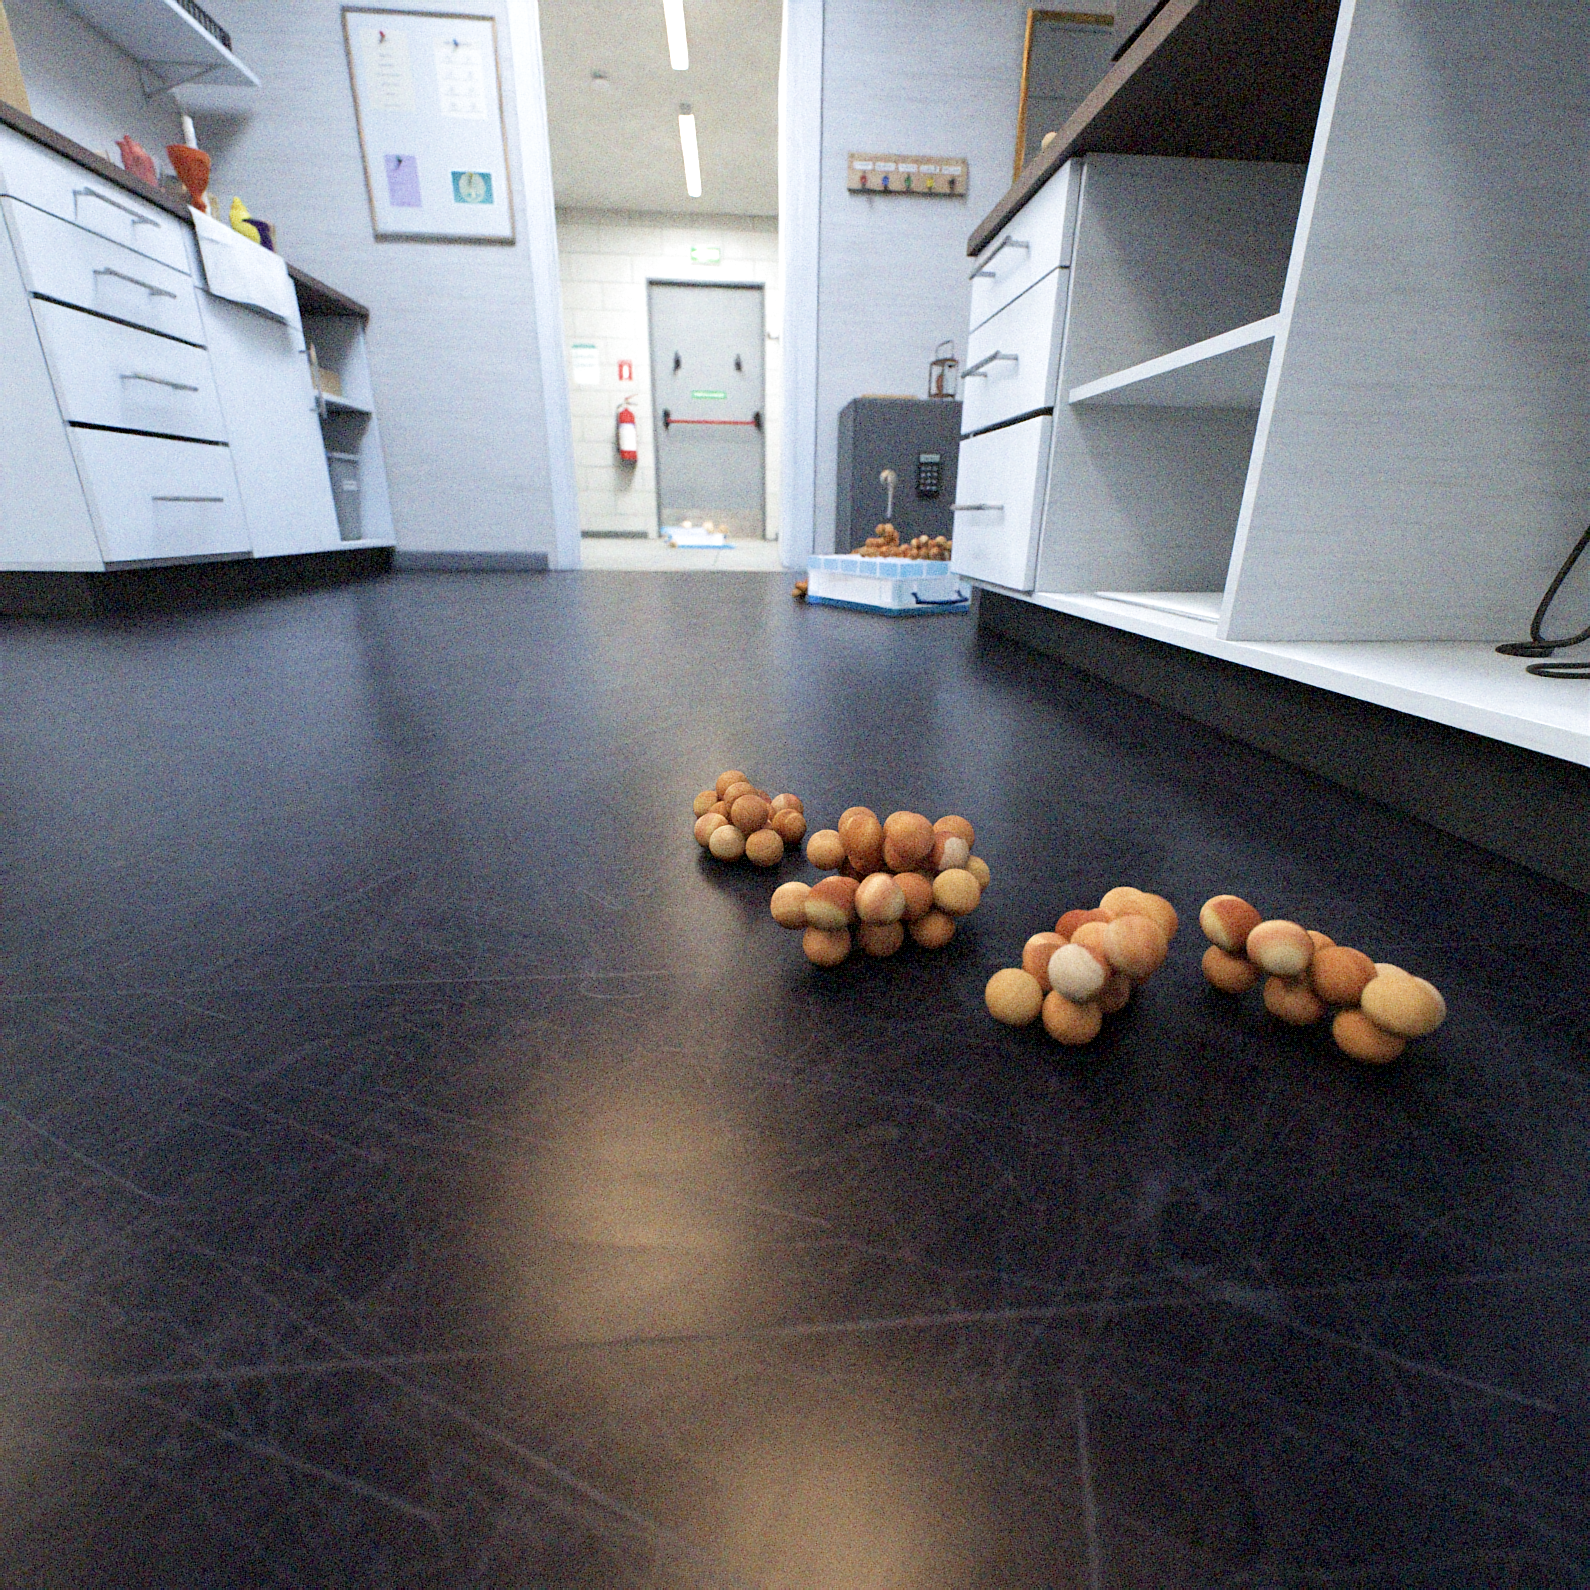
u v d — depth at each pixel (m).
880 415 2.593
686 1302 0.226
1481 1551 0.173
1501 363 0.688
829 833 0.458
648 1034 0.341
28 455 1.517
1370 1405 0.202
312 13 2.443
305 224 2.627
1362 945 0.421
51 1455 0.187
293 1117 0.292
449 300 2.737
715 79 4.231
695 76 4.204
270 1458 0.187
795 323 2.897
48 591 1.607
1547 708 0.496
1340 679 0.613
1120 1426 0.196
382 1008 0.356
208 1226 0.247
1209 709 0.863
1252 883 0.491
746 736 0.801
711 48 3.949
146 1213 0.252
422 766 0.693
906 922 0.438
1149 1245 0.245
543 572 2.921
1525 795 0.519
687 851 0.526
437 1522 0.176
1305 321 0.662
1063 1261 0.240
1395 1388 0.206
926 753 0.752
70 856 0.506
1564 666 0.633
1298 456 0.700
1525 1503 0.182
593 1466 0.186
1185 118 0.938
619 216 6.088
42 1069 0.315
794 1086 0.311
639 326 6.358
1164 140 0.993
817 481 3.048
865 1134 0.288
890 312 2.867
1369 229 0.642
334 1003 0.360
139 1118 0.291
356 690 0.981
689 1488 0.182
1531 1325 0.222
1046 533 1.193
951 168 2.714
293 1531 0.174
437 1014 0.353
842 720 0.869
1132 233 1.063
